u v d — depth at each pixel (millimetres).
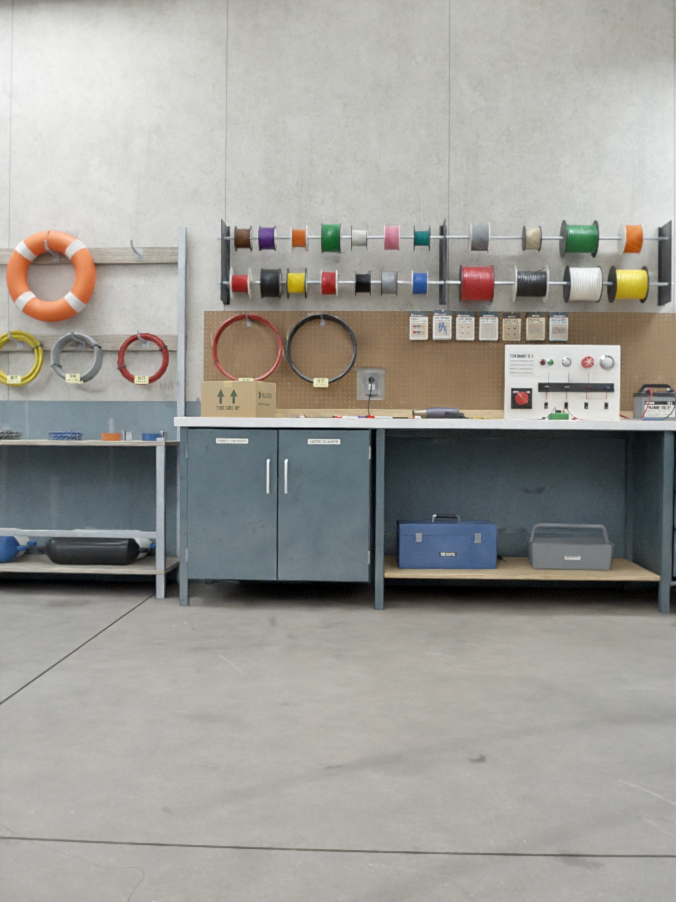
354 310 4879
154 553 4958
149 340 4868
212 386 4402
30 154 4937
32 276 4954
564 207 4815
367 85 4845
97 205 4927
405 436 4824
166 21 4885
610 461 4834
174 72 4890
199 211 4903
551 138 4809
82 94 4916
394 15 4829
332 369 4871
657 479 4355
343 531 4200
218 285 4909
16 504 4986
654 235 4797
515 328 4800
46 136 4931
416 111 4837
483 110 4821
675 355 4787
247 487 4215
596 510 4844
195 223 4906
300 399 4882
